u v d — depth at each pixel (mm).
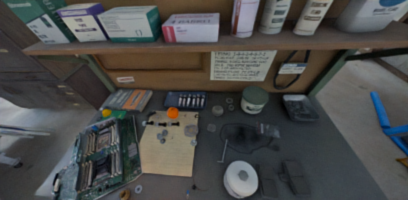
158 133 548
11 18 1049
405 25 350
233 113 627
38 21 378
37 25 386
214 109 612
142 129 600
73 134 1634
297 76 581
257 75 626
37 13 362
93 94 1721
